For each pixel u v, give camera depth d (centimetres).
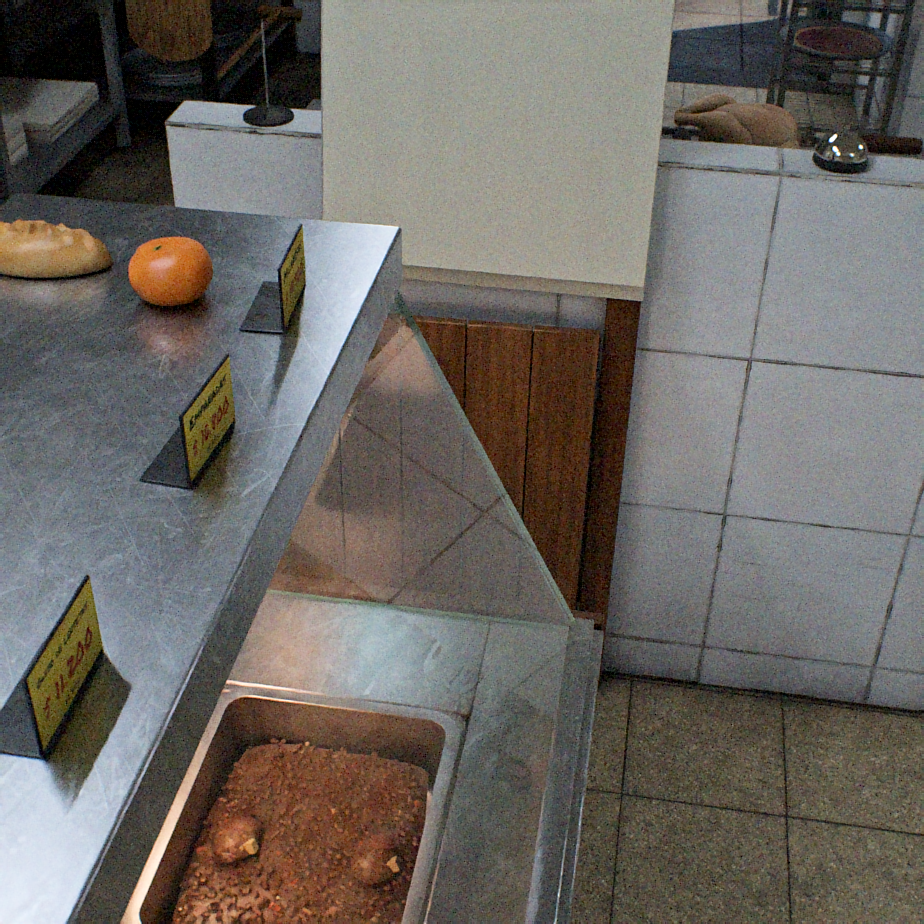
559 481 234.4
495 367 222.6
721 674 267.2
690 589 256.0
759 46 601.6
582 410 225.3
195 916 125.7
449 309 229.1
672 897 227.7
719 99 262.0
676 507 245.4
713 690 268.6
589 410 225.1
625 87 197.8
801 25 459.5
